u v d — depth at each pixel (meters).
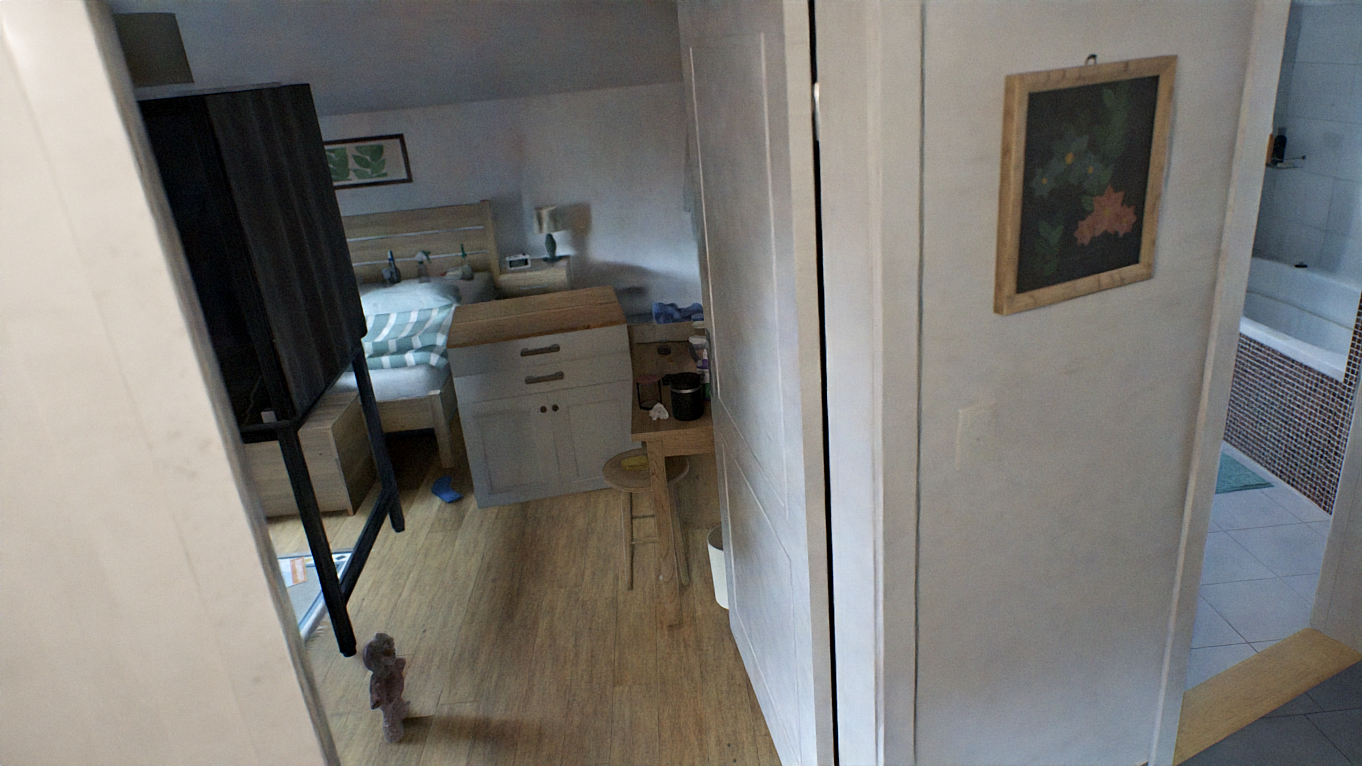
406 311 4.827
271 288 2.625
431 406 4.221
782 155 1.512
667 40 5.206
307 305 2.919
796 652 1.999
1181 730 2.384
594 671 2.837
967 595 1.734
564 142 5.814
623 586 3.265
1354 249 4.004
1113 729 2.123
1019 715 1.935
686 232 6.072
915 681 1.745
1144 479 1.870
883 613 1.615
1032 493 1.725
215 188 2.419
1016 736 1.955
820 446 1.677
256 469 3.857
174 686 1.114
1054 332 1.613
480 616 3.171
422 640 3.071
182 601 1.086
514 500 3.935
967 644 1.781
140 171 0.932
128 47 2.796
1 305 0.916
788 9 1.385
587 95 5.711
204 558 1.062
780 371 1.750
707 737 2.527
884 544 1.561
